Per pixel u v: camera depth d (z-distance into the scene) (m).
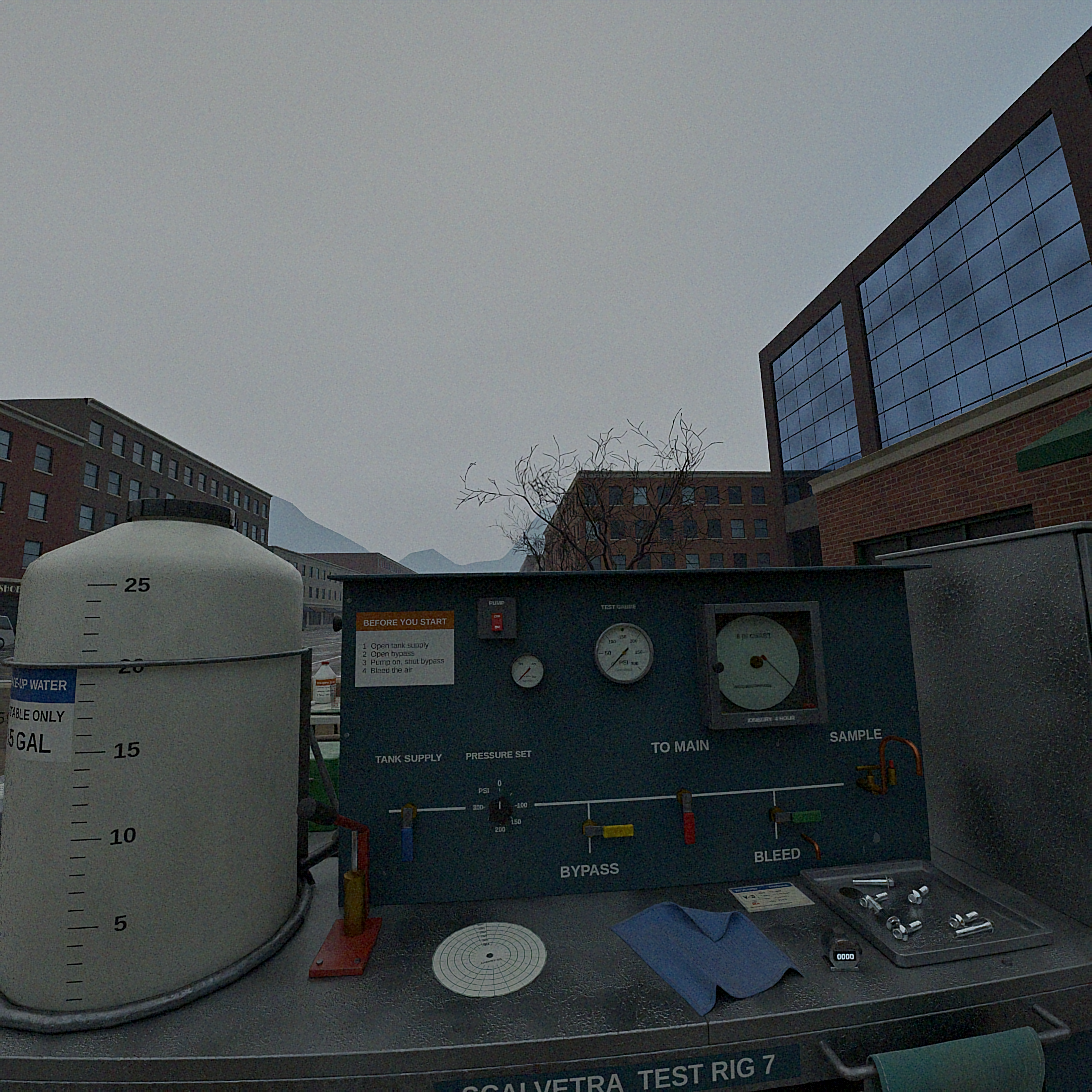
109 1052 0.598
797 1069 0.648
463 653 1.034
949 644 1.078
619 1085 0.630
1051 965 0.703
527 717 1.026
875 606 1.116
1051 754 0.858
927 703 1.136
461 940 0.845
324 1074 0.606
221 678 0.797
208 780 0.766
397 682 1.016
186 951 0.713
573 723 1.031
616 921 0.891
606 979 0.743
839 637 1.100
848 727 1.073
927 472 6.352
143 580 0.747
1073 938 0.758
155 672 0.738
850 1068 0.609
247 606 0.845
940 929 0.809
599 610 1.067
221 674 0.797
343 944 0.818
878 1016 0.666
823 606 1.107
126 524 0.859
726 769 1.042
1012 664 0.935
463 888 0.971
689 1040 0.645
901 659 1.104
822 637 1.097
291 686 0.940
